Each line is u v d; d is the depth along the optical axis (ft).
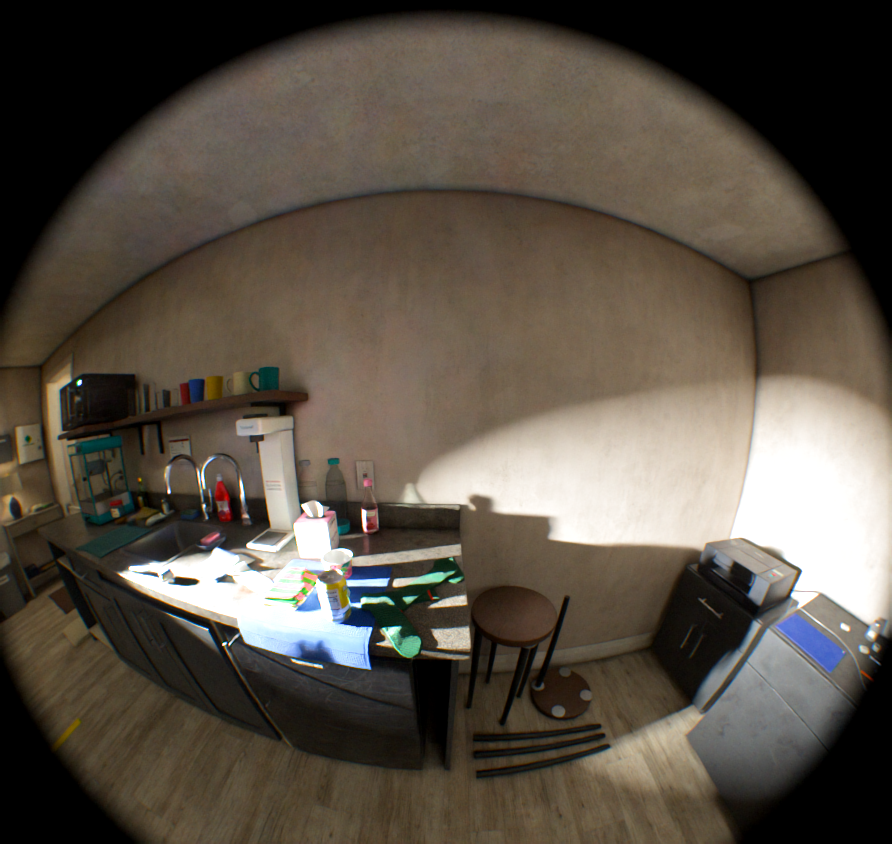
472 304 2.869
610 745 2.465
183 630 1.849
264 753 2.269
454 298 2.853
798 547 2.034
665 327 2.785
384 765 2.364
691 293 2.583
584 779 2.061
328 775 2.209
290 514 3.120
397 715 1.957
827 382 1.384
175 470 3.458
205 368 3.040
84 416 1.997
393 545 3.048
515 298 2.829
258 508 3.522
